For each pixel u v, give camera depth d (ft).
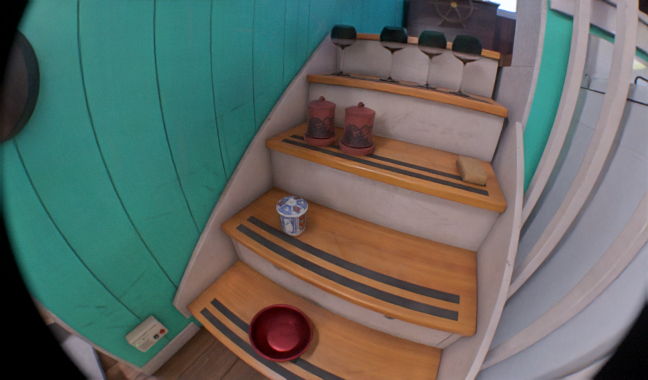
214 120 1.592
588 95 0.853
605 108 0.520
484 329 0.862
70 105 0.562
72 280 0.522
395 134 2.385
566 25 0.979
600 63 0.768
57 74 0.451
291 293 1.780
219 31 1.376
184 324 1.404
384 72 2.910
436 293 1.261
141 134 1.031
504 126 1.909
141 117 1.009
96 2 0.515
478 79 2.372
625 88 0.406
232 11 1.410
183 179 1.409
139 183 1.058
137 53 0.868
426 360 1.147
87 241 0.682
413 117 2.227
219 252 1.786
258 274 1.929
